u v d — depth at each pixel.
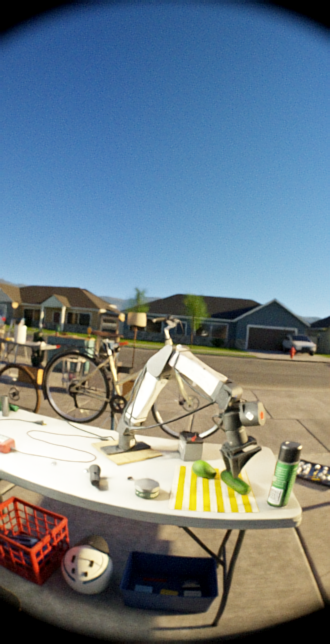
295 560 1.087
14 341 5.002
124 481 0.822
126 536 1.370
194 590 0.921
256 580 0.969
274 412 4.676
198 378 0.888
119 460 0.957
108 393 2.584
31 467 0.793
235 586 0.939
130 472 0.892
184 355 0.927
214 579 0.886
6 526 1.178
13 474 0.720
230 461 0.773
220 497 0.754
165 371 0.966
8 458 0.809
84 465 0.893
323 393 6.446
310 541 1.245
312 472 2.258
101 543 1.045
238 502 0.721
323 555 1.072
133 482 0.823
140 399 1.018
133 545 1.288
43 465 0.828
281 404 5.296
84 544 0.989
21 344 4.954
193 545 1.325
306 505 1.705
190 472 0.928
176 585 0.960
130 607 0.775
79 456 0.959
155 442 1.207
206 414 4.443
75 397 2.625
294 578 0.929
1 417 1.180
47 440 1.047
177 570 1.031
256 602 0.795
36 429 1.140
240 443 0.801
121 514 0.673
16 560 0.812
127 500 0.707
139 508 0.672
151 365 0.973
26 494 1.605
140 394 1.019
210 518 0.644
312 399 5.753
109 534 1.366
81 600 0.766
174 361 0.934
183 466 0.976
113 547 1.243
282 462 0.685
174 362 0.933
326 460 2.526
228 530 1.024
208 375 0.866
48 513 1.132
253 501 0.723
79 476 0.807
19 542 0.958
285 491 0.669
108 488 0.762
